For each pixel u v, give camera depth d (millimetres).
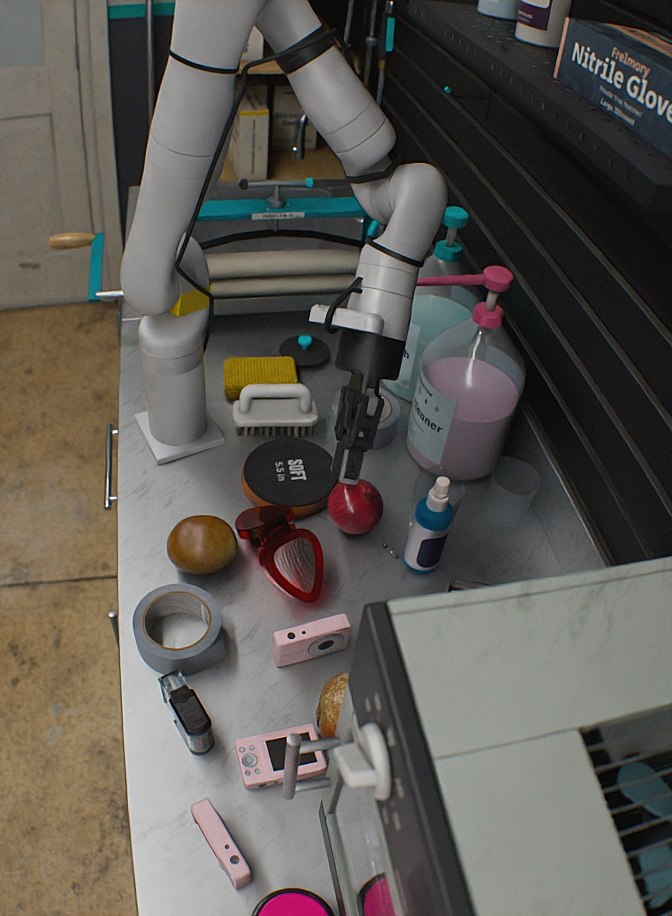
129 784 762
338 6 2024
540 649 430
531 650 430
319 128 732
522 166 1081
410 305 814
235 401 1173
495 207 1167
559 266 1011
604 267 874
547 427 1073
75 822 1514
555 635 438
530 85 612
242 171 1907
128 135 2463
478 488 1130
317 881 703
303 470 1094
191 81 675
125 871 1447
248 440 1165
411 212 769
